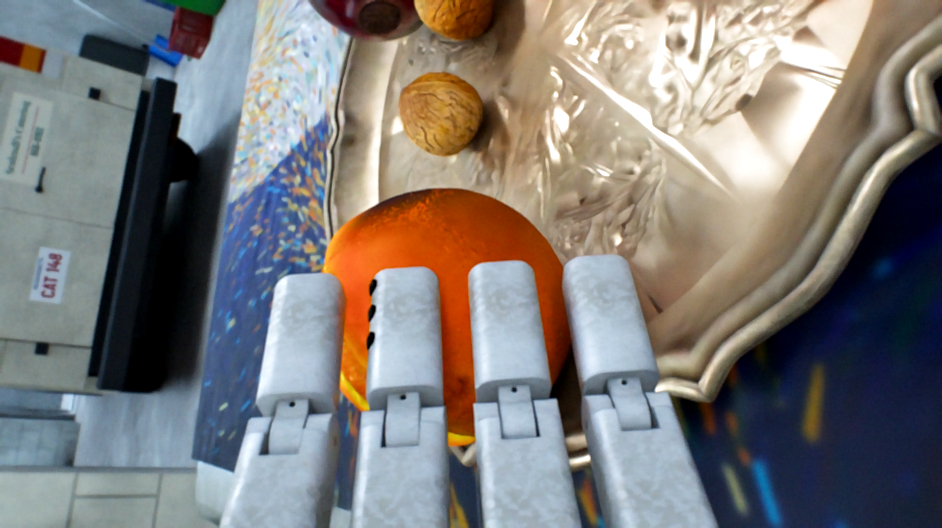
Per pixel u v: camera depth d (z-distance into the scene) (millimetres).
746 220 165
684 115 187
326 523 107
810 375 147
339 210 346
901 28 137
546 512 98
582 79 226
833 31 155
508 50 267
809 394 146
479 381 120
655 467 103
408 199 180
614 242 200
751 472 154
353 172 353
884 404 134
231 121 4499
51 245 3712
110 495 1702
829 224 133
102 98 3999
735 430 159
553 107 236
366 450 108
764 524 149
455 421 168
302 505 100
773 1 170
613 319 126
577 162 221
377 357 122
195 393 3972
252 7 4627
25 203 3663
